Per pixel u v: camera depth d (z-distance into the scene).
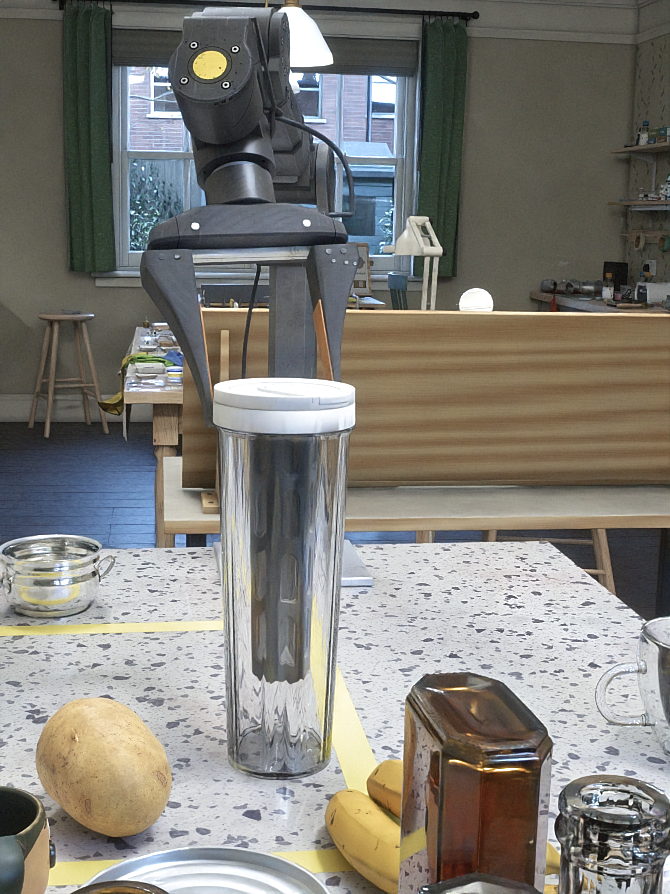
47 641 1.096
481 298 5.394
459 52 7.089
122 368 3.937
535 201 7.466
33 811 0.668
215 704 0.963
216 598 1.231
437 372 1.952
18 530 4.798
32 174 7.050
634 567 4.467
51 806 0.790
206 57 0.854
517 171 7.419
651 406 2.042
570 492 2.109
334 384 0.845
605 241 7.568
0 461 6.111
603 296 6.695
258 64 0.908
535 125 7.384
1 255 7.107
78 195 6.945
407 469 2.069
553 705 0.975
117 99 7.111
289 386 0.825
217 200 0.892
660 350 1.972
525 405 2.012
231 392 0.791
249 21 0.866
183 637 1.115
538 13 7.269
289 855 0.736
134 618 1.164
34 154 7.032
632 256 7.467
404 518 1.906
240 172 0.894
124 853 0.734
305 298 1.272
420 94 7.101
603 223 7.546
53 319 6.761
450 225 7.245
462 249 7.459
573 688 1.012
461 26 7.012
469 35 7.231
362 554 1.404
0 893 0.594
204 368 0.844
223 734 0.908
